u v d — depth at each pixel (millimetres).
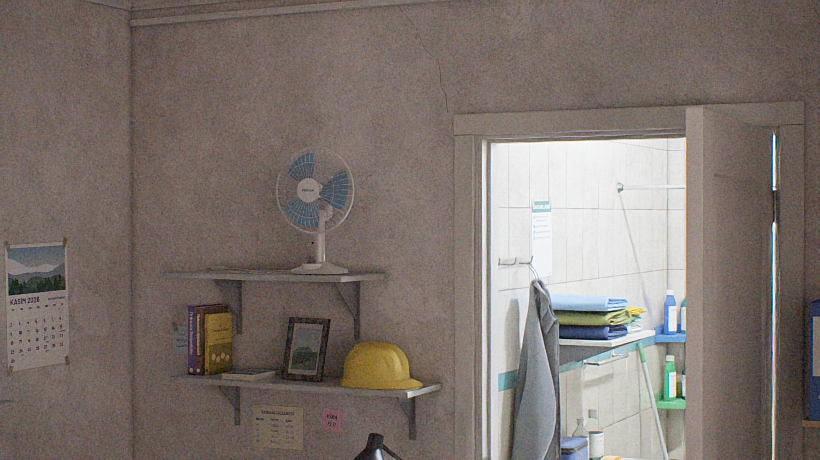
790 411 3847
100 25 4772
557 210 5350
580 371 5604
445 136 4349
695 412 3038
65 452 4616
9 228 4370
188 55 4810
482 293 4298
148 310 4904
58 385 4583
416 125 4397
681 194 6733
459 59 4324
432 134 4371
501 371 4840
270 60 4652
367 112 4480
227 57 4734
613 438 6003
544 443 4852
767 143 3782
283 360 4489
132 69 4926
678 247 6743
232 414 4741
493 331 4349
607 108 4090
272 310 4660
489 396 4337
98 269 4768
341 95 4524
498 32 4261
